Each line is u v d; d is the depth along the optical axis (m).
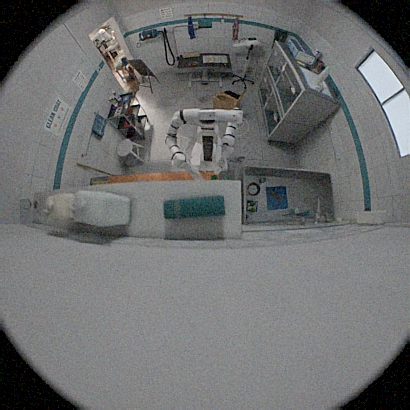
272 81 1.717
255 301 0.173
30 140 0.535
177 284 0.232
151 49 1.770
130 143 2.034
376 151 0.759
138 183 0.667
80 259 0.273
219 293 0.204
